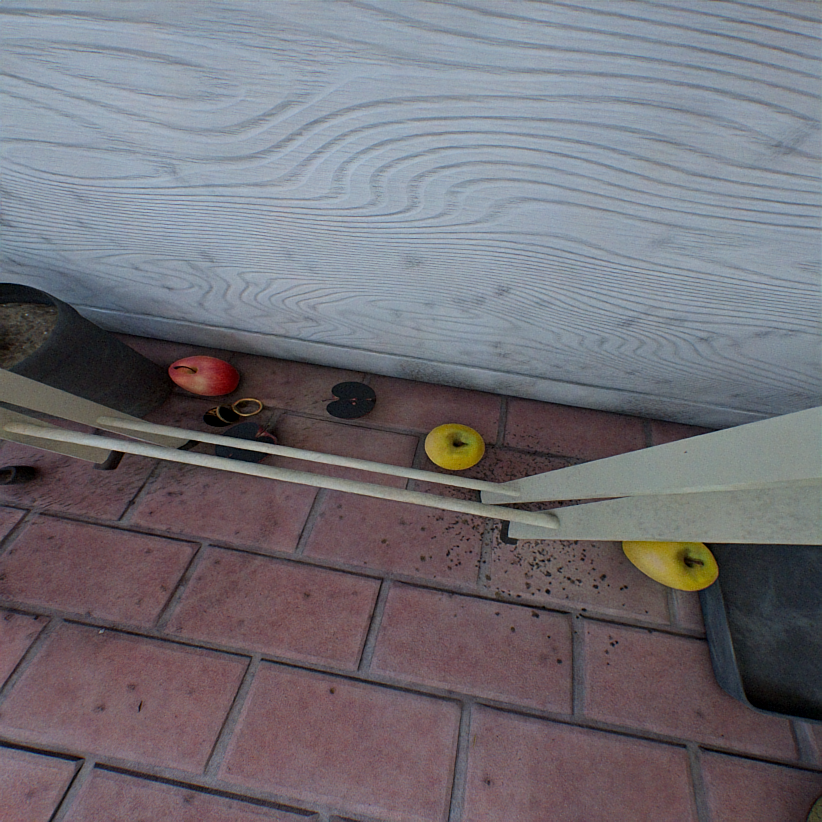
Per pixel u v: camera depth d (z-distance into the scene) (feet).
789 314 0.570
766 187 0.372
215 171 0.481
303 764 0.728
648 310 0.626
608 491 0.401
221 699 0.777
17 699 0.760
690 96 0.305
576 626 0.890
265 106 0.379
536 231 0.488
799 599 0.930
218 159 0.460
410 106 0.353
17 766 0.704
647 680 0.830
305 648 0.832
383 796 0.708
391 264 0.623
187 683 0.789
